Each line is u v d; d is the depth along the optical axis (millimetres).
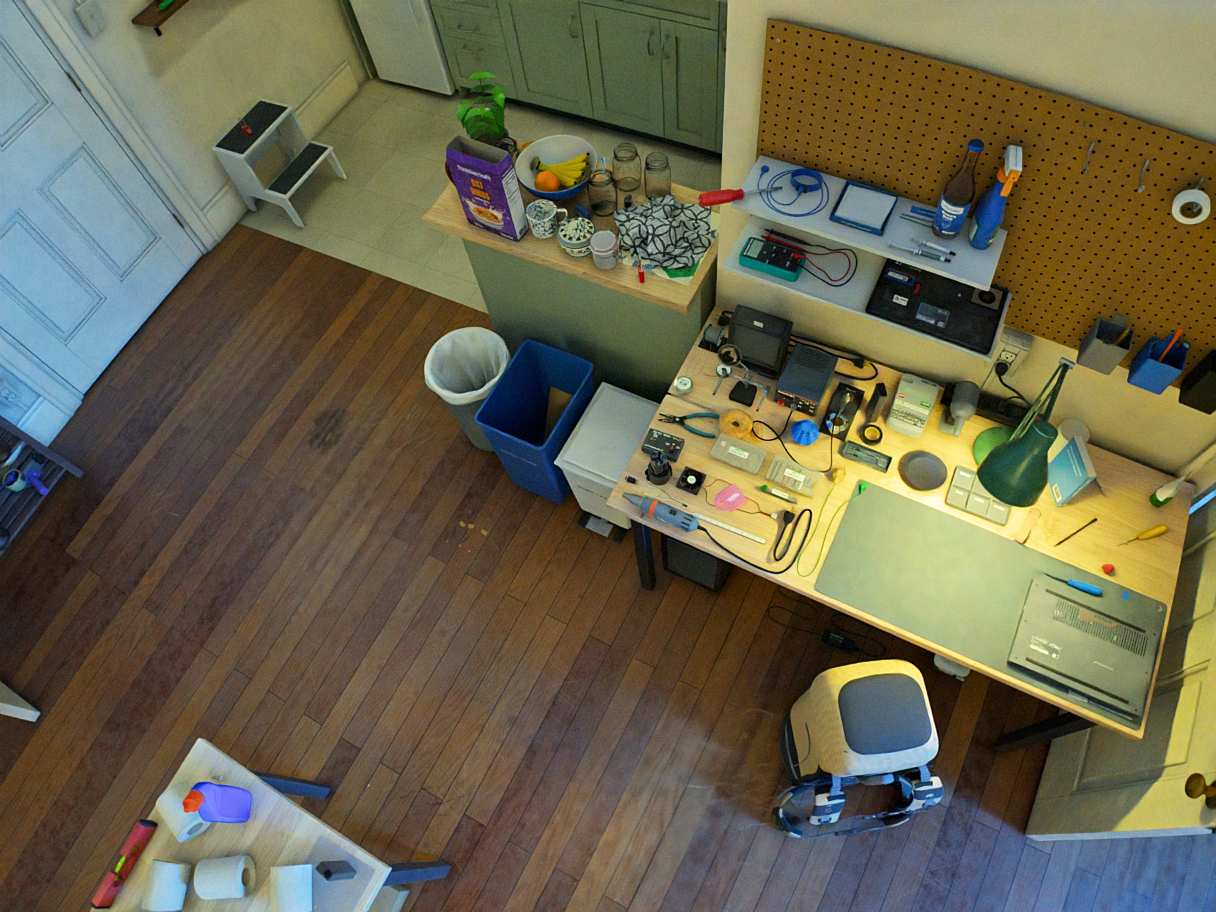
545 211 2242
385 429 3084
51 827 2492
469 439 3021
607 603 2667
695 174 3542
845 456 1959
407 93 4054
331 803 2454
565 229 2148
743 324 1973
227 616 2790
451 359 2750
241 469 3074
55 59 2638
